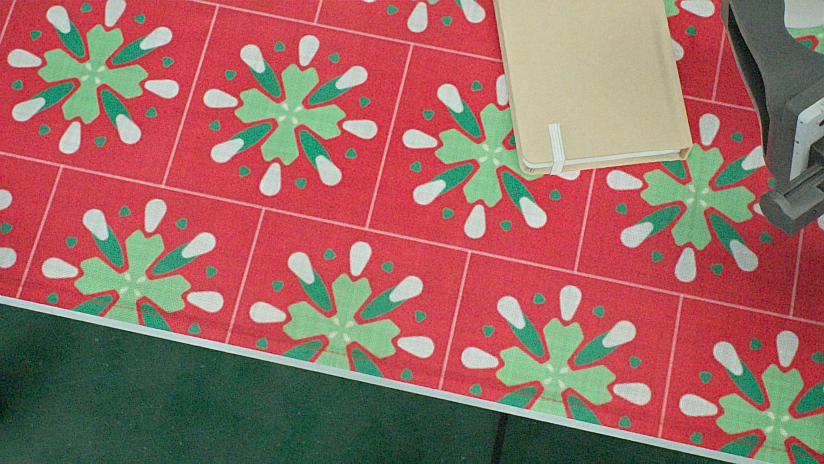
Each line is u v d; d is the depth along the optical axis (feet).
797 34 2.022
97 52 2.019
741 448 1.807
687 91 1.991
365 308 1.878
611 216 1.923
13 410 4.527
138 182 1.946
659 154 1.947
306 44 2.022
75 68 2.010
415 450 4.471
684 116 1.918
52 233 1.919
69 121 1.980
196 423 4.507
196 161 1.957
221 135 1.971
